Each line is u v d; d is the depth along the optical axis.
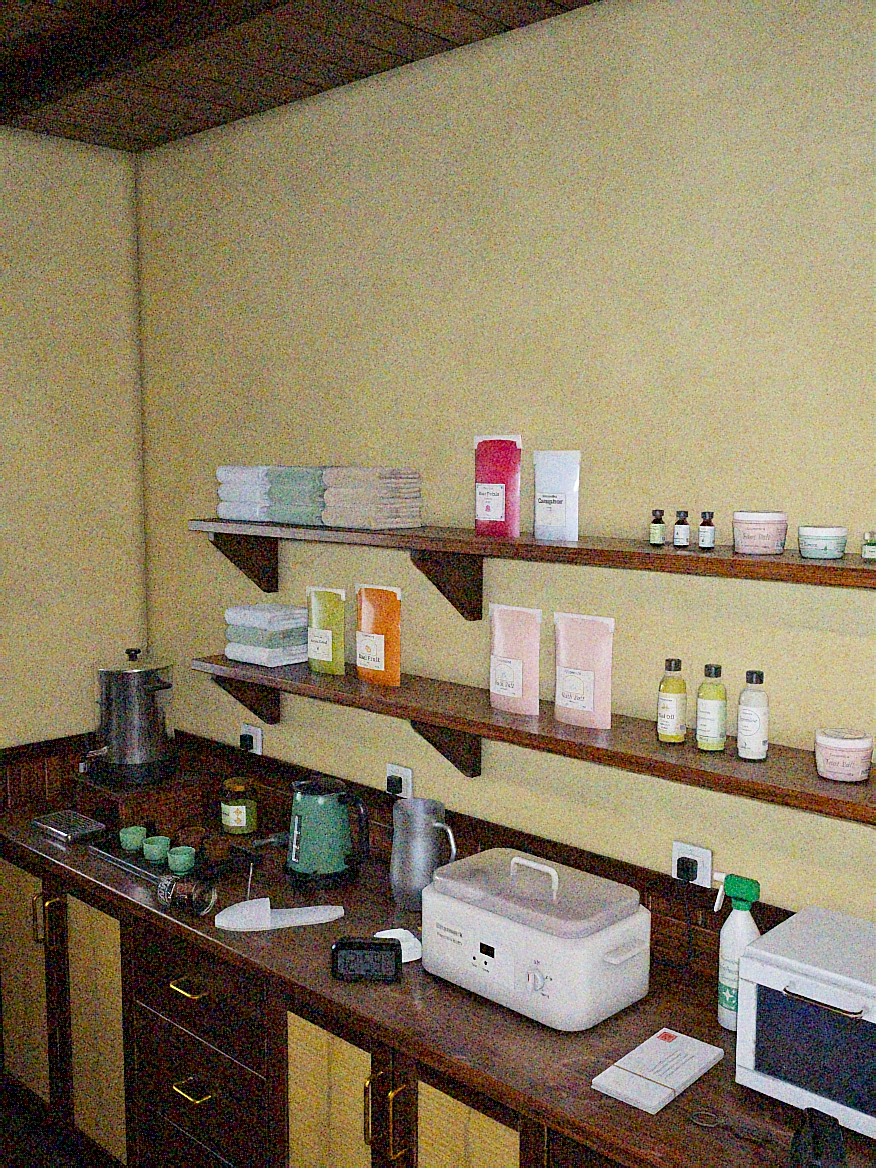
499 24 2.306
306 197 2.817
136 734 3.028
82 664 3.329
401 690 2.503
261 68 2.582
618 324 2.219
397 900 2.499
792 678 2.026
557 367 2.329
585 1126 1.695
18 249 3.093
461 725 2.248
